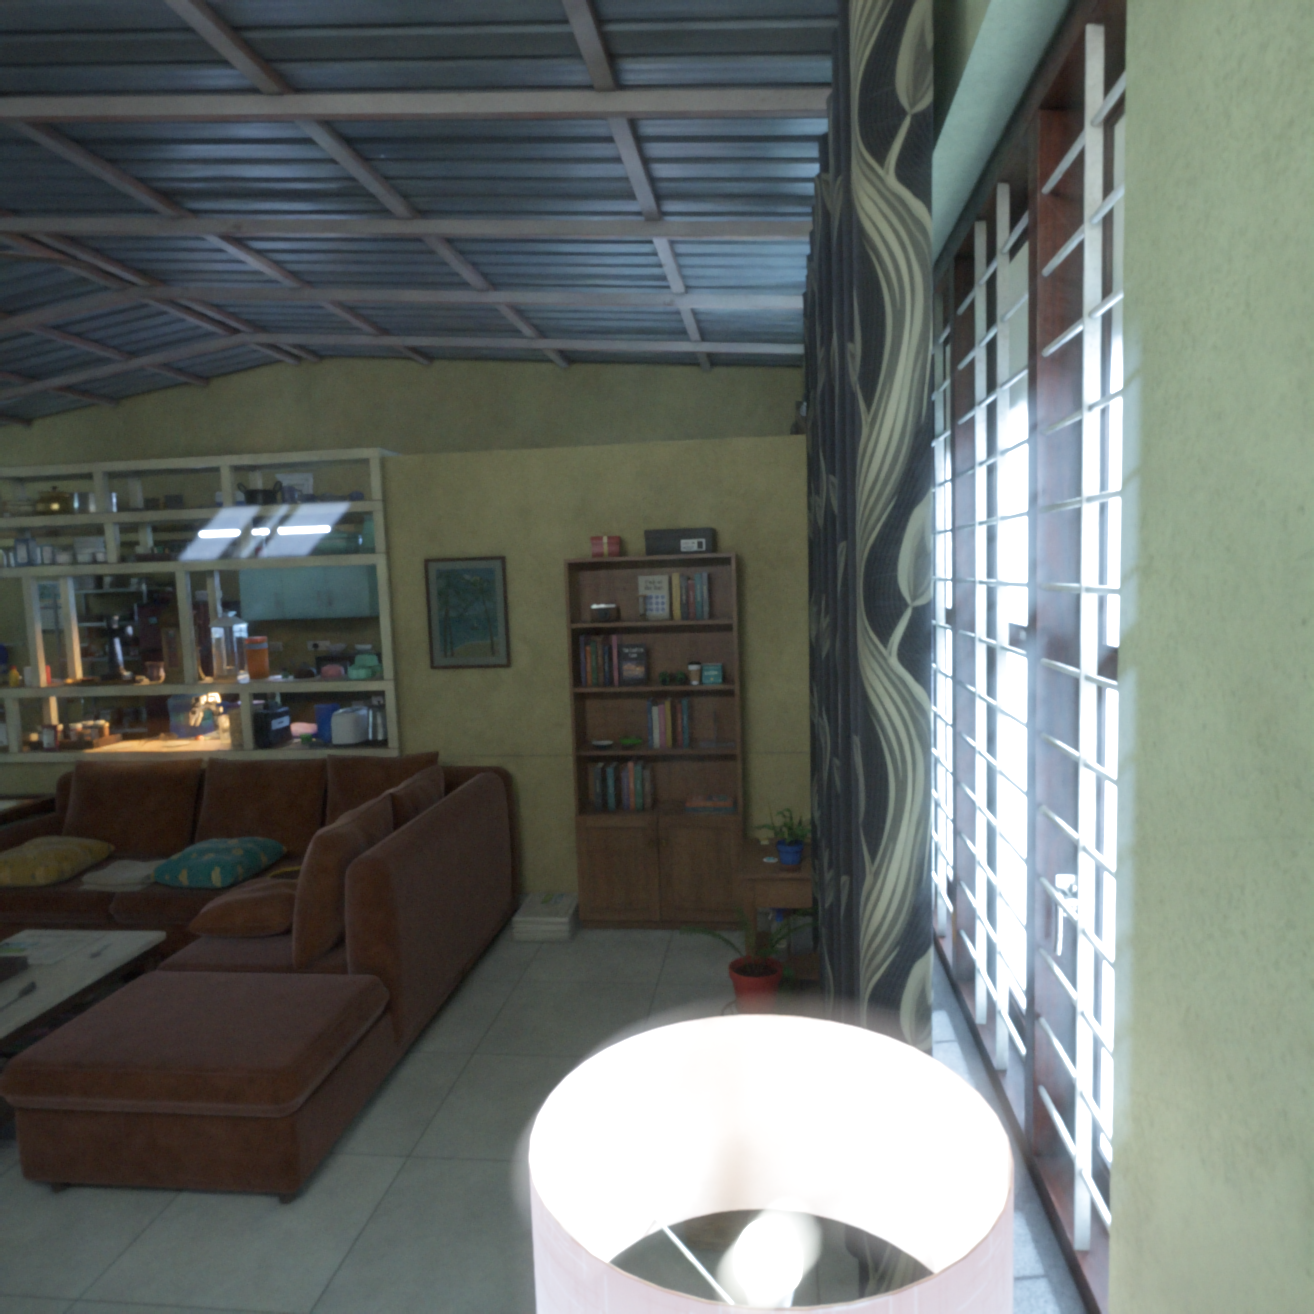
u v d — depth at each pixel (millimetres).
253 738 4885
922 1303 650
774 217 4520
